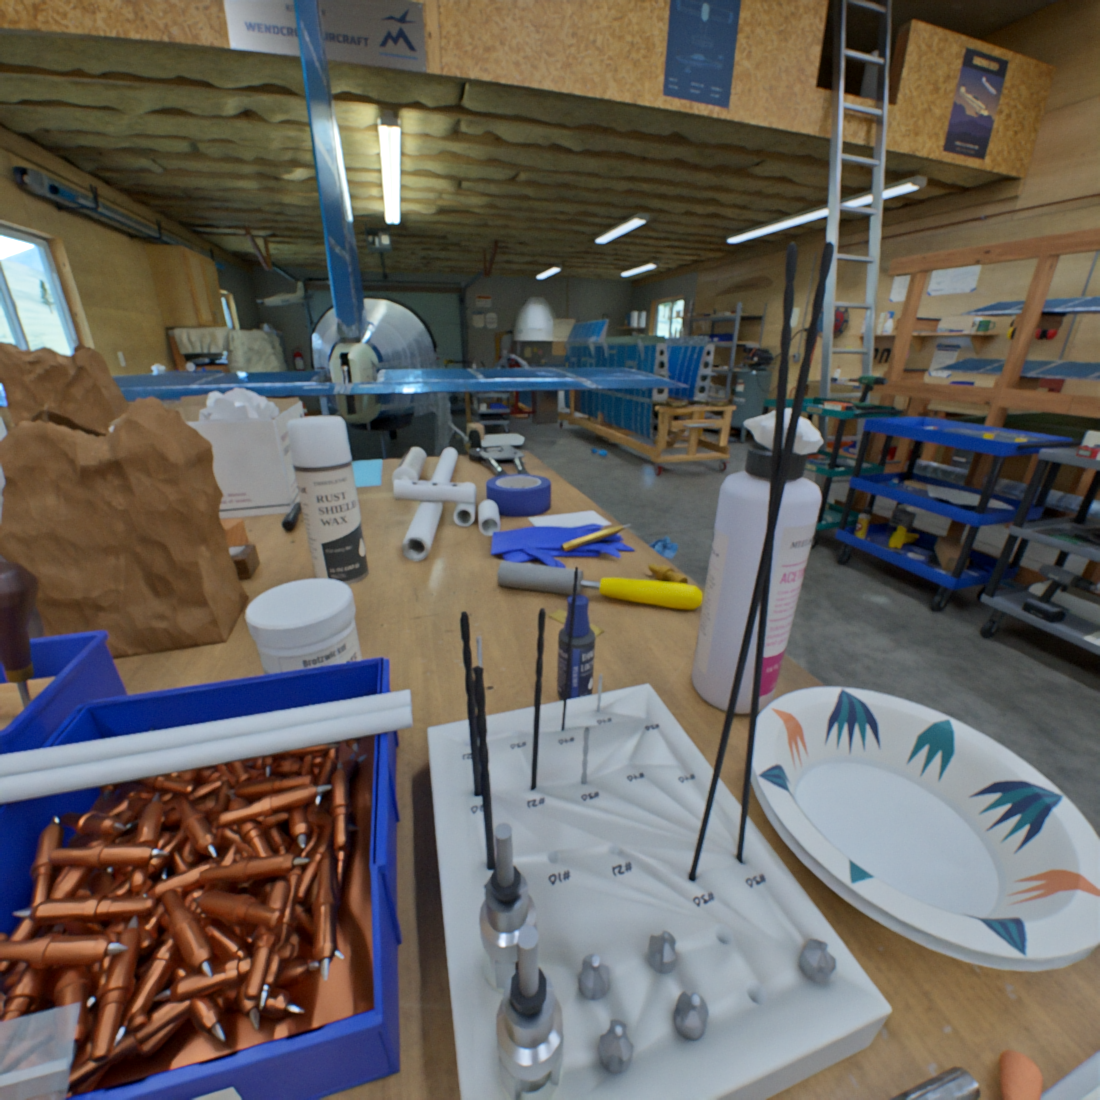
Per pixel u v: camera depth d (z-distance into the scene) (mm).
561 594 572
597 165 3581
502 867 169
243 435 782
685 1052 172
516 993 143
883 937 234
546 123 2942
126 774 232
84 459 393
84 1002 166
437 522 761
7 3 1853
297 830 231
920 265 2610
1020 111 3333
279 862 211
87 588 420
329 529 558
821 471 2824
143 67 2229
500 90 2558
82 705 288
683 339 5146
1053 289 3495
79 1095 145
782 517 313
